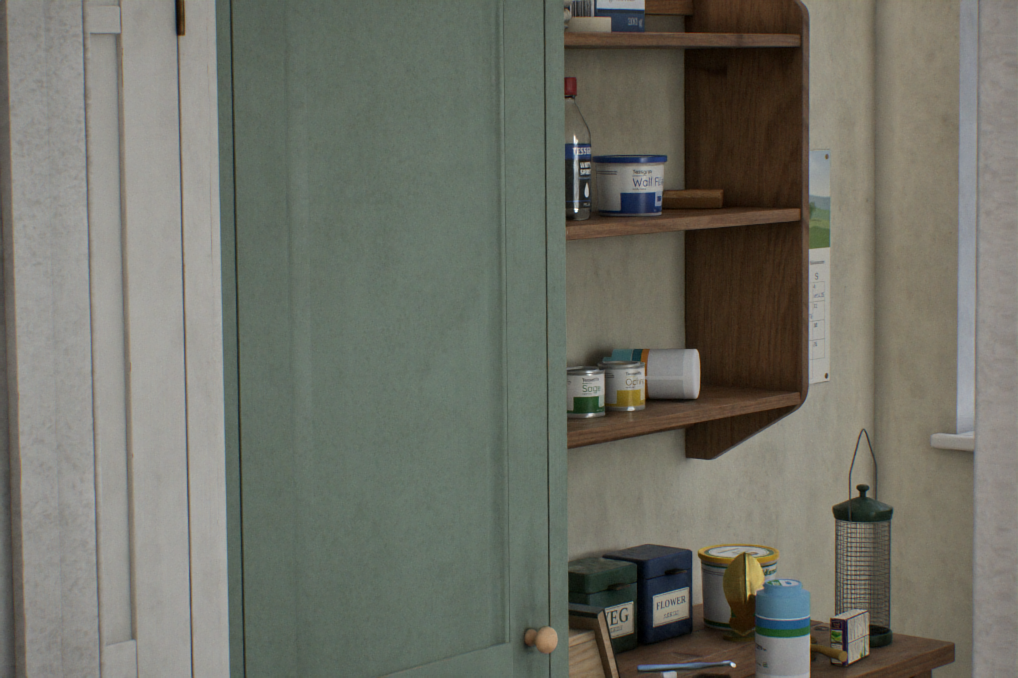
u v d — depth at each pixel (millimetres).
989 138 1191
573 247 4070
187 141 2640
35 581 1797
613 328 4160
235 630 2761
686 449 4325
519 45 3058
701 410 3959
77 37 1812
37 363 1787
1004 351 1196
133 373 2603
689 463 4339
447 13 2963
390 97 2899
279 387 2789
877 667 3865
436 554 3004
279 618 2810
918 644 4017
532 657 3144
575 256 4075
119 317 2594
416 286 2950
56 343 1814
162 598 2651
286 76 2781
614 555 4061
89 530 1847
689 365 4036
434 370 2982
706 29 4224
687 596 4100
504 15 3034
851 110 4650
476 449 3047
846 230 4661
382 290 2908
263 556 2786
